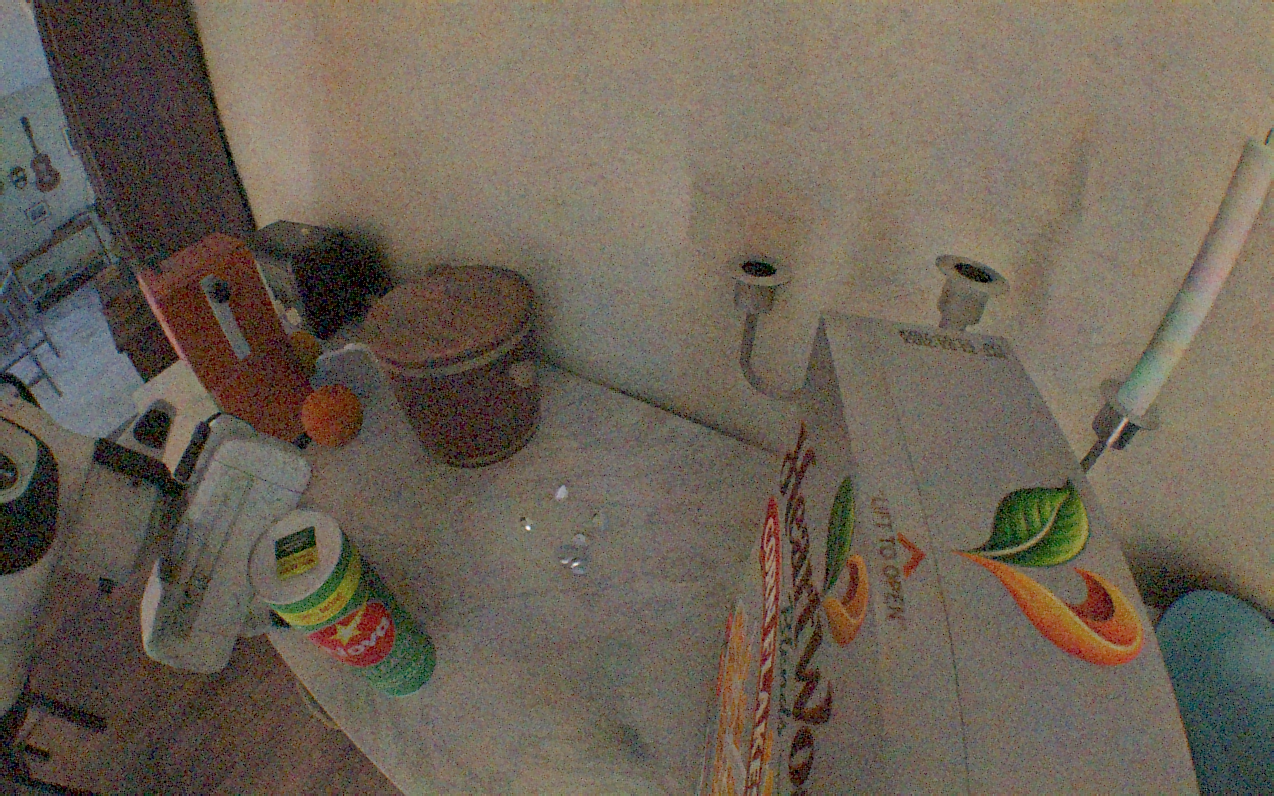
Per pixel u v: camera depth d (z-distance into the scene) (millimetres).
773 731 127
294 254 625
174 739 857
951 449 104
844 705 80
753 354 491
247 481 280
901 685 66
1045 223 266
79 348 2539
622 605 400
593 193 479
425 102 518
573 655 367
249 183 956
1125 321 259
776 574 174
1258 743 162
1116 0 153
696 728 319
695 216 434
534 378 460
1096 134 210
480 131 504
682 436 551
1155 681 54
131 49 591
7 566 103
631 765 300
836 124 317
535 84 431
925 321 367
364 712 320
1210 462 250
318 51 557
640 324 553
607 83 394
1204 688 228
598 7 349
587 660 363
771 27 296
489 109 478
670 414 578
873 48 268
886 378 124
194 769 812
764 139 355
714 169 395
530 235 562
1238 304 190
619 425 566
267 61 637
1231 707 201
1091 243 251
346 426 515
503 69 437
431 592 408
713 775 223
